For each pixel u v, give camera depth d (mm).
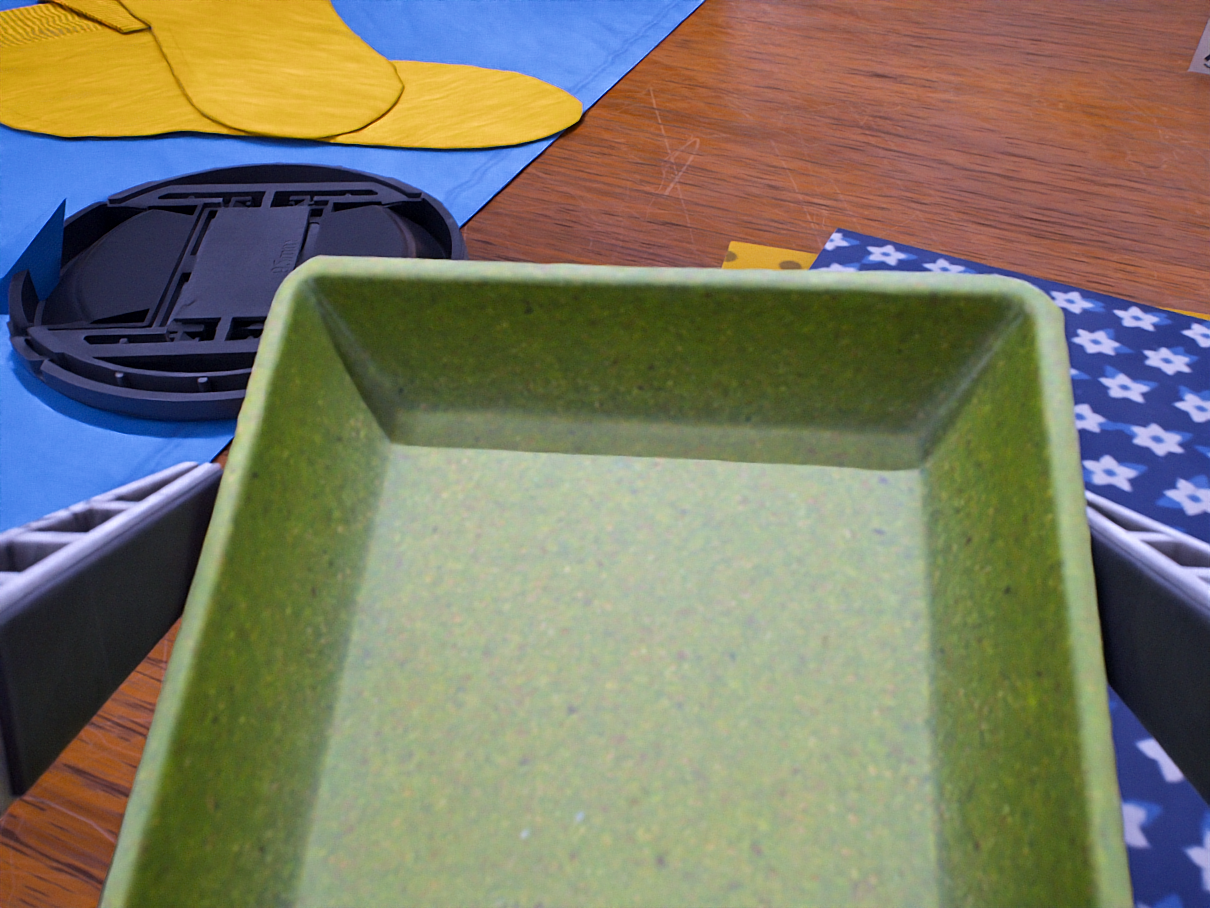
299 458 109
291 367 110
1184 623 78
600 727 103
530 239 245
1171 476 177
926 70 342
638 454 116
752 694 103
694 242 246
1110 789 83
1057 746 87
